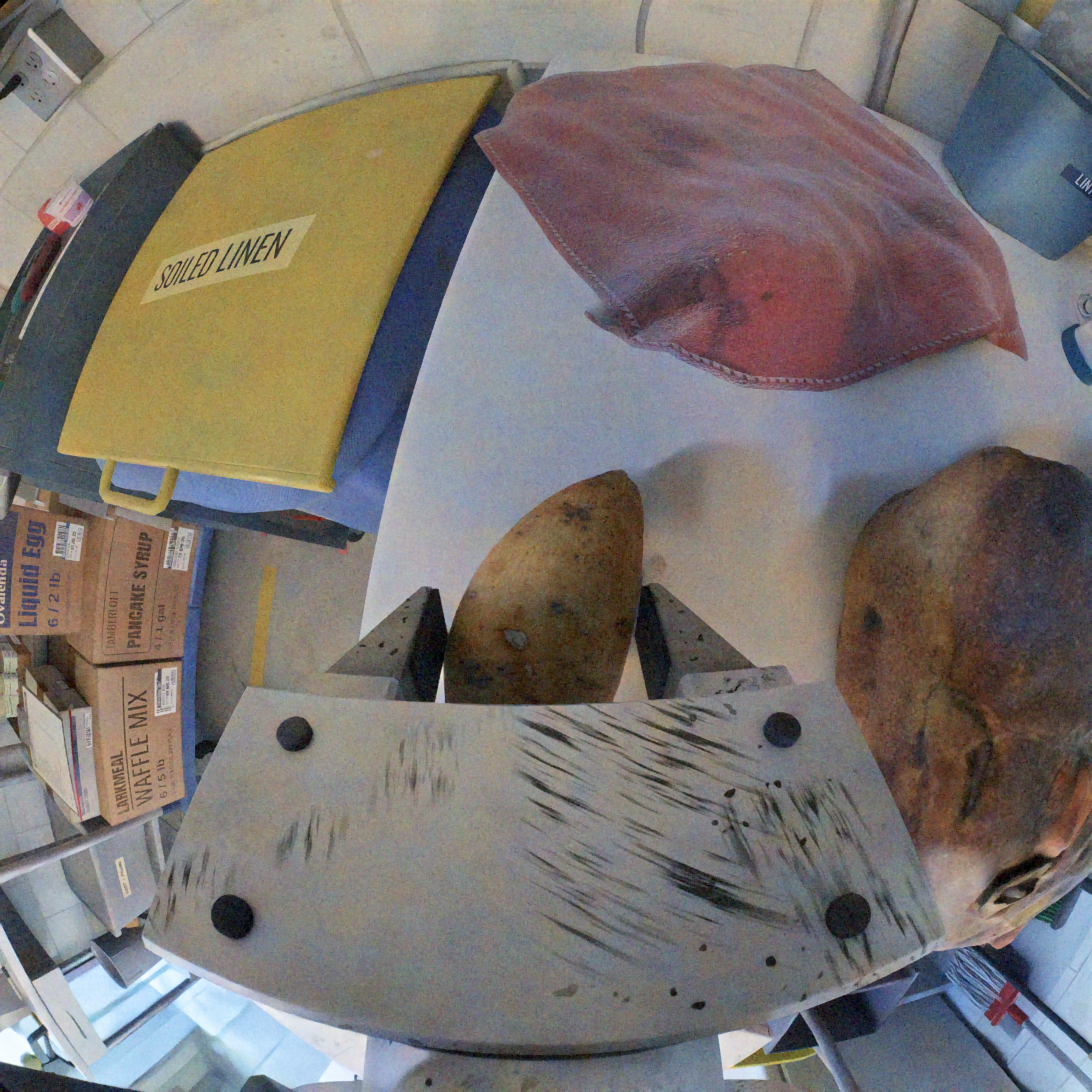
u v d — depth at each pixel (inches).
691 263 4.75
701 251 4.88
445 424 6.73
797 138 6.64
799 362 5.67
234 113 10.29
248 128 10.33
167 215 10.29
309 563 42.44
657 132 6.92
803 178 5.58
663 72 7.24
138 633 27.53
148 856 31.48
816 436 6.15
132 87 6.18
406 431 6.82
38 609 18.27
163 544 29.99
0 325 9.58
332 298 8.29
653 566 6.19
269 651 41.88
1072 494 2.29
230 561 43.64
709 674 3.52
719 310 5.10
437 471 6.66
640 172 6.74
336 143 9.33
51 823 23.56
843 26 5.12
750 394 6.33
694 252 4.91
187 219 9.91
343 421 8.03
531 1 7.03
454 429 6.71
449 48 9.07
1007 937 2.04
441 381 6.83
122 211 9.39
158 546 29.41
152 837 31.93
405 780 2.17
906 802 3.17
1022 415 5.70
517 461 6.55
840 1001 17.04
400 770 2.23
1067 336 5.34
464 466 6.62
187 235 9.71
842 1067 7.90
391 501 6.69
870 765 2.07
